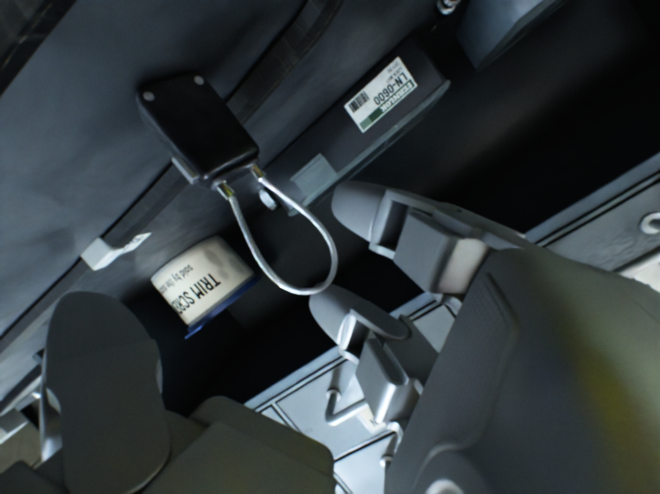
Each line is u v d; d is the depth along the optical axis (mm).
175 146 112
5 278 164
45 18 62
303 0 131
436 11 238
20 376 392
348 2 156
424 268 88
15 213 126
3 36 60
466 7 301
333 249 138
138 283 383
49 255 175
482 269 63
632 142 238
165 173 174
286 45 138
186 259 390
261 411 315
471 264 87
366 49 223
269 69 143
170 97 113
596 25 405
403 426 109
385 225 116
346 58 213
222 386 439
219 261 409
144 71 107
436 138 472
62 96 95
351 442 306
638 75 381
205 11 103
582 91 428
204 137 116
